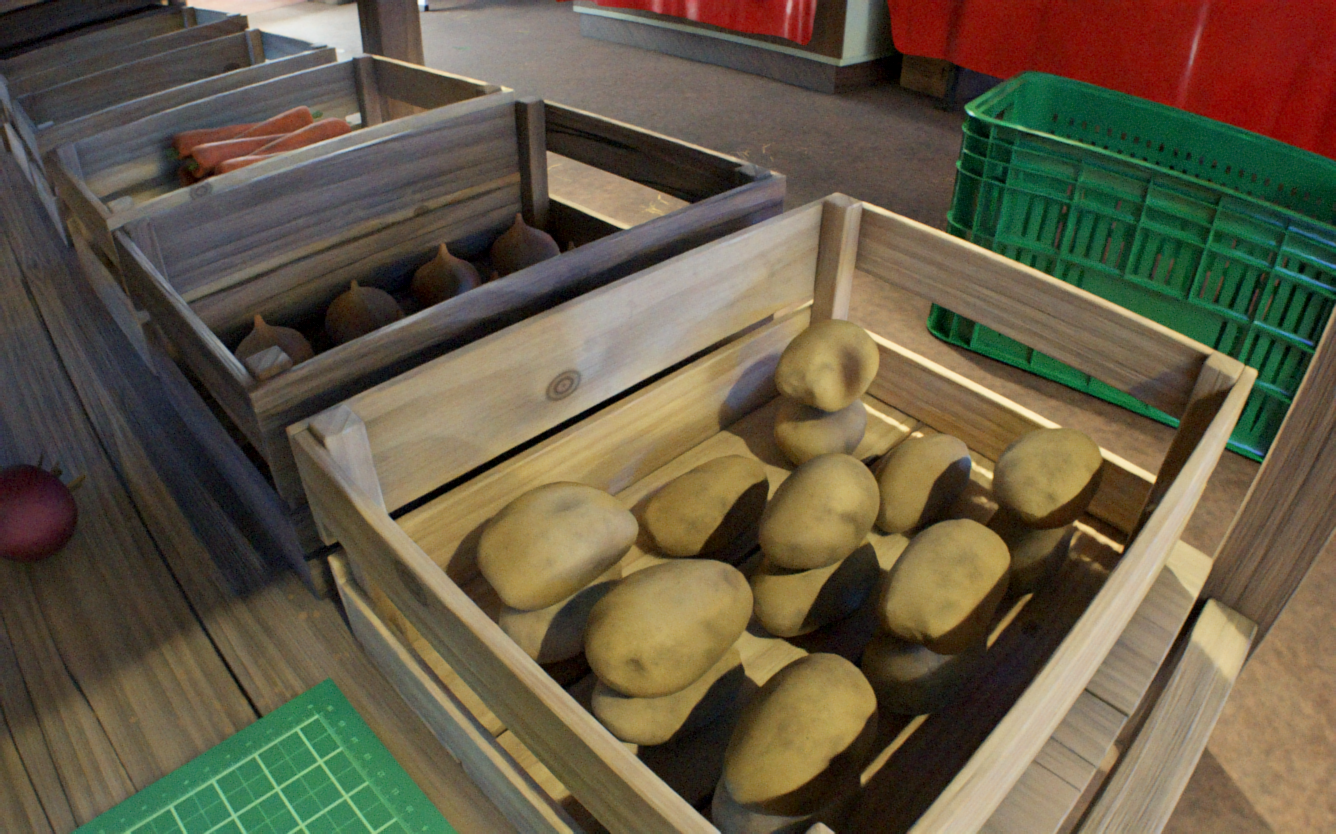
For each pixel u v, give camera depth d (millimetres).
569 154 758
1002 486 428
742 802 304
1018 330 508
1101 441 923
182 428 607
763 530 413
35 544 464
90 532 514
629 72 2191
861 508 404
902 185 1542
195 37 1155
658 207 1429
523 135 763
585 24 2569
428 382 398
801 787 289
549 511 394
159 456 579
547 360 447
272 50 1159
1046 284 480
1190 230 830
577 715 248
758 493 487
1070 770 385
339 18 3098
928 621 351
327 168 651
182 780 373
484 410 432
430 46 2536
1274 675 648
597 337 466
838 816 333
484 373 420
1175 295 872
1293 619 698
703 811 368
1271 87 1331
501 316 473
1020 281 493
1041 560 442
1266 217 768
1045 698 249
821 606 428
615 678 337
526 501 397
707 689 374
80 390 649
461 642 290
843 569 434
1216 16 1358
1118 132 1098
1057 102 1132
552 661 418
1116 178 855
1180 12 1423
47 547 472
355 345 414
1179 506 322
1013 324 509
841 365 502
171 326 483
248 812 362
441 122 709
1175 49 1466
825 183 1535
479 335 468
